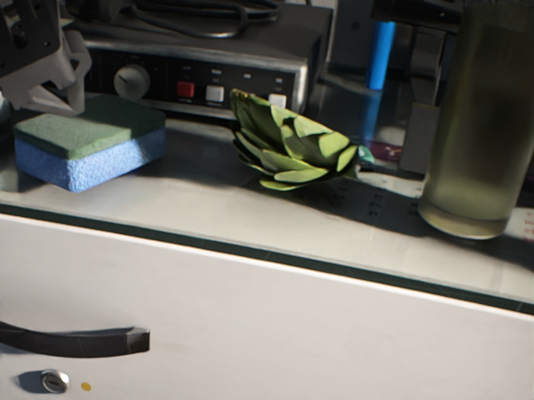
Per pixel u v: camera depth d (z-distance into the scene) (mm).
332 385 505
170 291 493
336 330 475
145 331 518
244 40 595
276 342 495
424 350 466
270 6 671
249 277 468
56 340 512
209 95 578
